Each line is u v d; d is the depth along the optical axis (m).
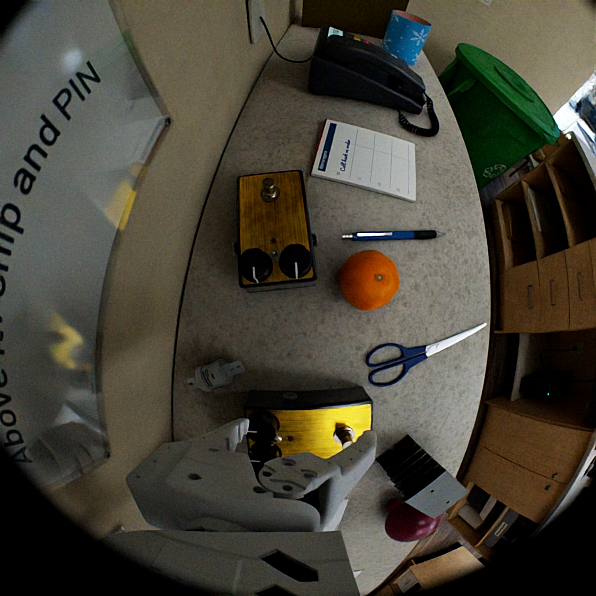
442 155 0.309
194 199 0.234
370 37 0.444
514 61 0.771
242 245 0.202
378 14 0.373
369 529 0.119
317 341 0.218
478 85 0.617
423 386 0.204
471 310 0.235
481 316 0.233
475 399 0.196
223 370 0.179
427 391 0.202
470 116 0.748
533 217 0.906
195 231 0.248
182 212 0.211
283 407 0.160
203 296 0.224
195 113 0.191
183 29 0.116
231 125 0.294
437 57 1.027
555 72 0.619
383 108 0.332
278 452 0.137
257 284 0.193
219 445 0.071
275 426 0.141
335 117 0.315
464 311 0.234
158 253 0.176
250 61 0.289
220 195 0.262
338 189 0.274
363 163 0.280
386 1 0.328
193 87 0.171
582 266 0.506
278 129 0.300
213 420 0.180
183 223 0.217
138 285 0.148
